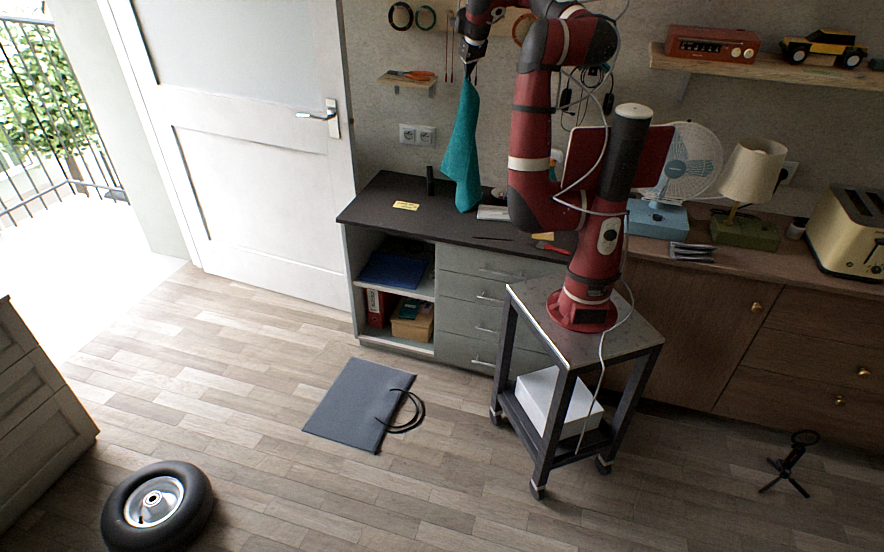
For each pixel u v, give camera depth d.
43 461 1.694
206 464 1.865
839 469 1.911
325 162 2.043
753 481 1.864
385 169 2.205
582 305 1.418
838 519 1.757
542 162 1.253
